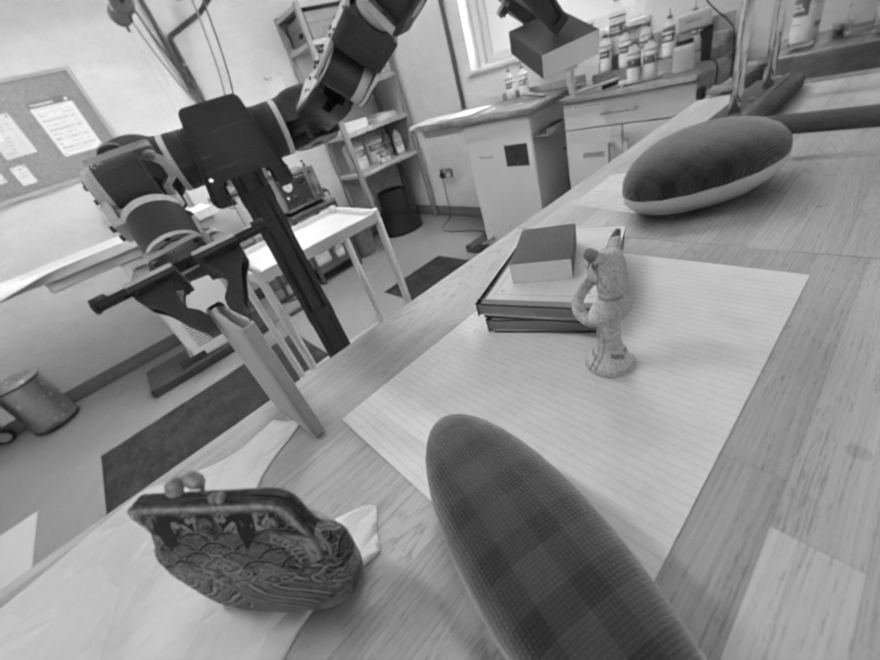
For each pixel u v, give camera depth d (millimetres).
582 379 360
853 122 561
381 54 522
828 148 621
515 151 2139
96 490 1825
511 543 192
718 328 366
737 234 490
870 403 269
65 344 2561
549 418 334
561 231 484
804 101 849
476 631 224
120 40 2383
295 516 212
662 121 1655
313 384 477
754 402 294
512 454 234
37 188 2297
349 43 509
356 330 2402
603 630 155
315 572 224
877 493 225
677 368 340
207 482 386
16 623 314
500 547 192
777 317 357
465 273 614
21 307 2383
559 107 2113
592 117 1854
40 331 2466
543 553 184
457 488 226
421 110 3294
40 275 1917
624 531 245
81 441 2225
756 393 300
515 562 184
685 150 539
